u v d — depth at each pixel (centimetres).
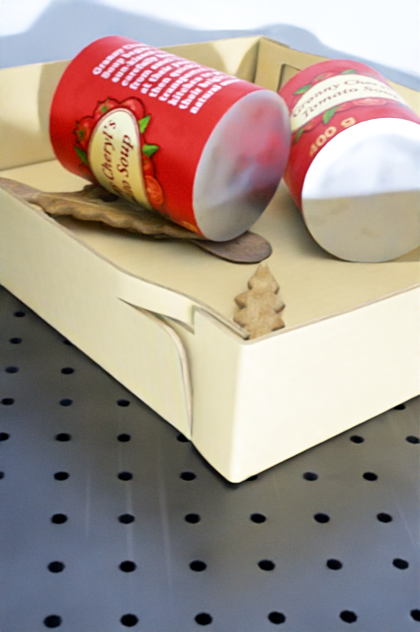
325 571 36.7
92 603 34.4
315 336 39.1
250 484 40.6
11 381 45.4
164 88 54.0
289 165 58.5
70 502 38.7
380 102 56.3
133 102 54.3
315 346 39.5
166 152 52.9
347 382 42.2
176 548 37.1
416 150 55.2
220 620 34.3
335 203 56.1
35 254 47.3
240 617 34.4
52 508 38.4
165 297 40.3
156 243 58.1
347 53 80.4
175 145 52.6
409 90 66.8
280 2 77.8
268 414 39.6
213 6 77.4
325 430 42.9
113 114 54.8
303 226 61.9
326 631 34.2
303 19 78.6
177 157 52.5
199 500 39.5
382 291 55.4
